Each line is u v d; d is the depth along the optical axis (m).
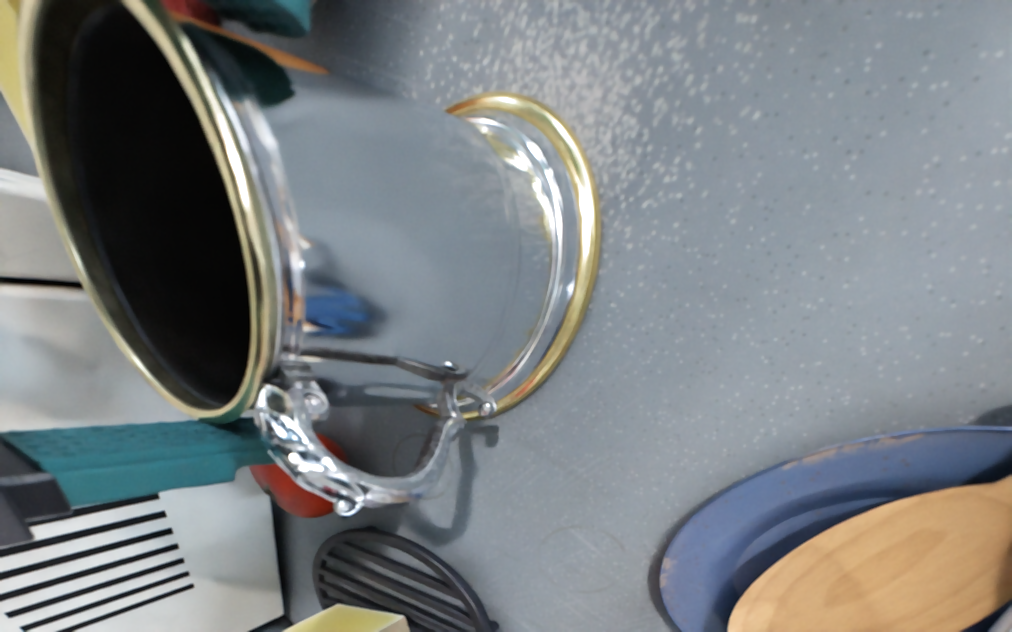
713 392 0.141
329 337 0.102
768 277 0.119
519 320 0.139
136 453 0.100
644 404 0.154
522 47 0.119
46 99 0.087
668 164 0.117
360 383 0.124
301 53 0.150
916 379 0.114
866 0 0.088
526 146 0.122
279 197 0.078
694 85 0.106
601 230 0.133
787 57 0.097
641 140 0.117
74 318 0.176
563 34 0.114
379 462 0.251
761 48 0.098
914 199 0.098
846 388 0.123
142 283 0.122
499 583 0.253
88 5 0.072
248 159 0.073
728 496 0.146
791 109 0.100
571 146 0.122
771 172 0.108
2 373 0.172
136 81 0.089
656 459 0.163
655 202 0.122
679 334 0.137
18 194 0.145
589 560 0.208
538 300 0.139
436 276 0.108
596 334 0.150
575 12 0.110
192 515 0.284
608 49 0.111
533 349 0.154
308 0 0.071
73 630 0.280
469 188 0.105
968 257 0.099
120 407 0.210
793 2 0.092
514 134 0.122
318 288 0.091
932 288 0.104
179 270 0.127
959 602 0.114
